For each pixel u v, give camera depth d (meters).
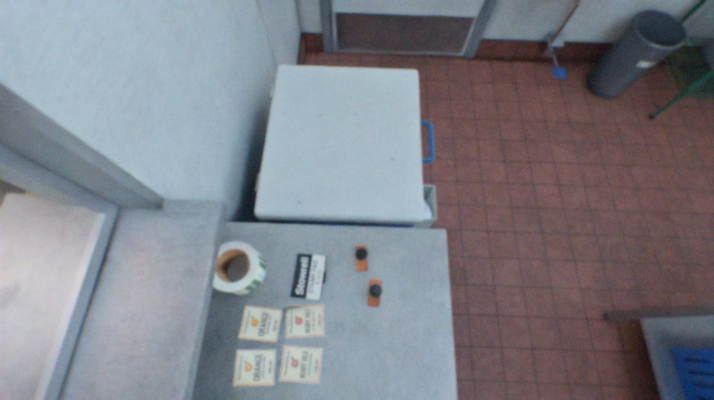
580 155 1.947
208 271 0.626
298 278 0.776
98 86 0.503
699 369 1.235
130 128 0.576
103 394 0.549
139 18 0.589
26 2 0.392
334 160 0.944
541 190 1.860
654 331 1.376
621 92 2.069
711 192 1.869
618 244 1.750
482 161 1.923
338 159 0.945
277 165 0.936
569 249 1.736
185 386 0.555
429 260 0.811
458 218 1.792
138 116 0.596
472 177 1.884
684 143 1.986
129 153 0.576
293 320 0.755
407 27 2.017
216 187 0.931
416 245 0.824
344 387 0.708
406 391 0.706
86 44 0.479
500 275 1.682
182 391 0.552
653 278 1.686
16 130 0.411
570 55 2.165
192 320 0.593
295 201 0.896
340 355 0.730
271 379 0.710
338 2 1.880
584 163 1.927
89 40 0.484
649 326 1.383
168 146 0.692
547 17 1.925
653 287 1.669
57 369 0.538
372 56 2.207
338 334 0.746
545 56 2.073
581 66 2.198
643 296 1.652
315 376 0.713
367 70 1.067
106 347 0.575
